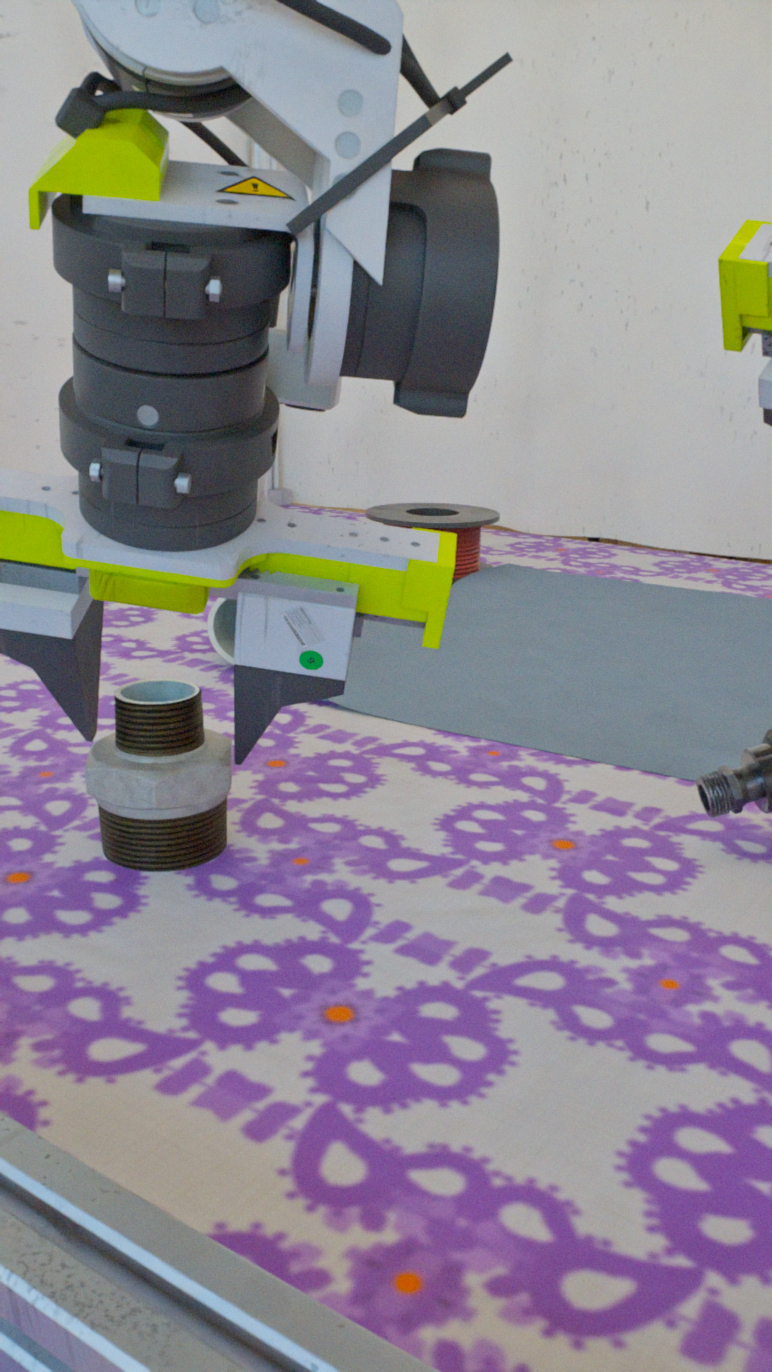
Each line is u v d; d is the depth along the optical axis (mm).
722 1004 339
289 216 294
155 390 314
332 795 488
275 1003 336
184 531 343
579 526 1126
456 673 664
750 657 709
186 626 760
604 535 1124
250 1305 192
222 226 293
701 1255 244
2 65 952
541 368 1094
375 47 276
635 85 996
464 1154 275
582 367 1079
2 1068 303
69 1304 191
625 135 1011
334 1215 254
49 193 304
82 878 410
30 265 1013
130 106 292
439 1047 317
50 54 980
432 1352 219
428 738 559
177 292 287
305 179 347
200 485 330
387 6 276
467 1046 317
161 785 401
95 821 458
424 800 485
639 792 497
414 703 609
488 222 303
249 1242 246
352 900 399
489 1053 314
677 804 485
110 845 420
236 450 330
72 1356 189
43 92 983
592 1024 328
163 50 273
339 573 368
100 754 417
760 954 367
